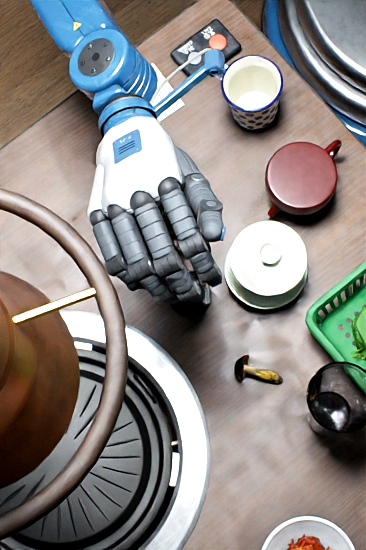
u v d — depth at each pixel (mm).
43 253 1523
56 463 1440
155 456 1456
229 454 1449
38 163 1557
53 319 848
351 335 1483
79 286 1510
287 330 1489
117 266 1130
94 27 1256
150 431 1464
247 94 1567
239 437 1454
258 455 1448
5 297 794
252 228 1449
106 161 1180
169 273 1100
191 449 1449
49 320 839
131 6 2413
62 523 1427
